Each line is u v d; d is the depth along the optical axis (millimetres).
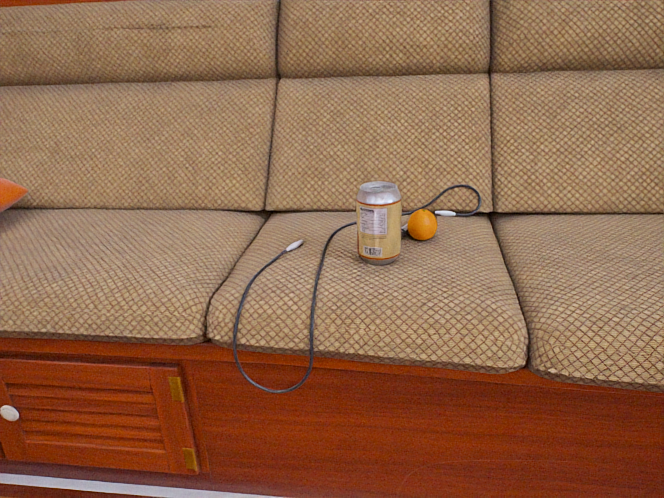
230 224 1003
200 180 1066
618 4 1007
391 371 752
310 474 901
